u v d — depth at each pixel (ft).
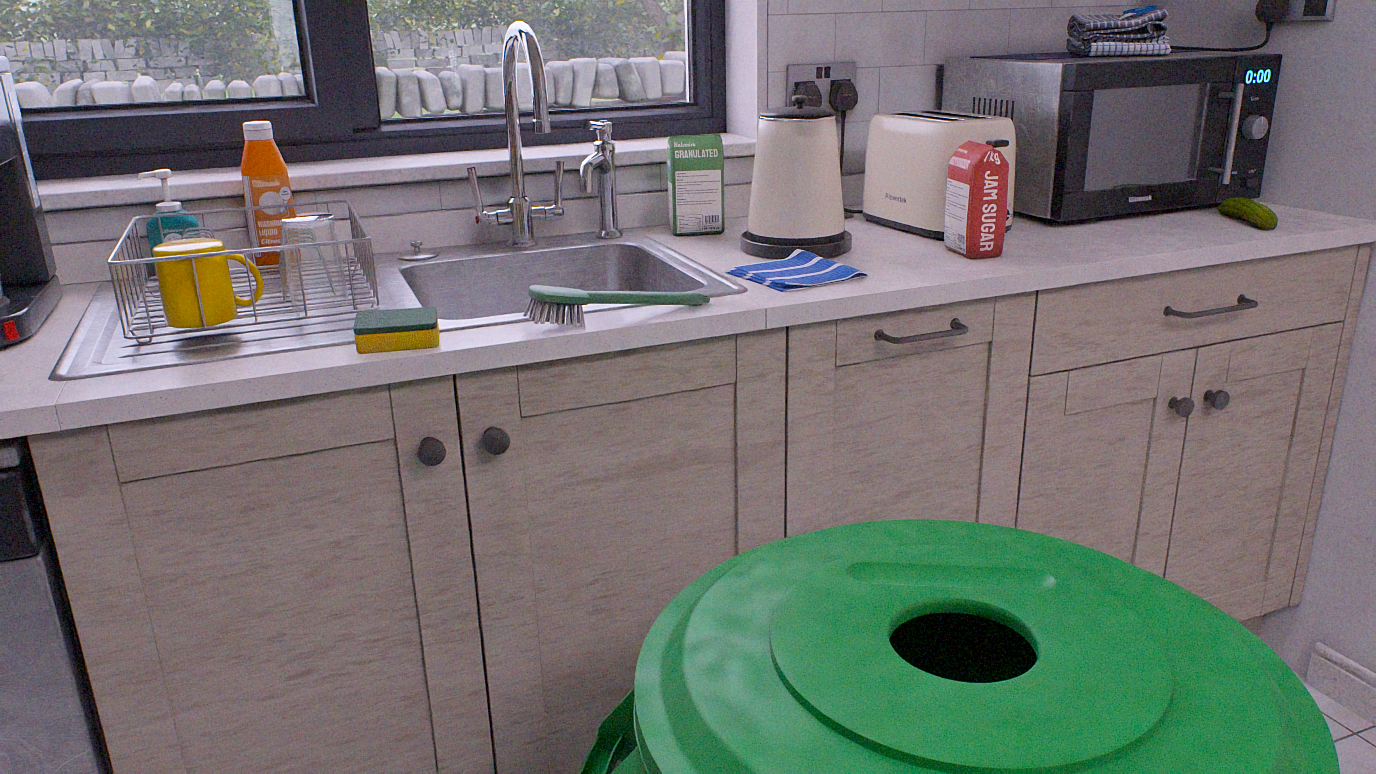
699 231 5.915
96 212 5.155
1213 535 6.197
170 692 4.064
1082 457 5.580
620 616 4.759
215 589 4.008
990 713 2.673
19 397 3.590
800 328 4.630
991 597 3.200
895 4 6.466
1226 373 5.777
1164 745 2.589
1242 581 6.439
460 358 4.008
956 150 5.291
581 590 4.637
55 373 3.790
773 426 4.734
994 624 3.883
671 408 4.530
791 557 3.532
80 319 4.504
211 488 3.886
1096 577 3.360
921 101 6.746
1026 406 5.300
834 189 5.303
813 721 2.710
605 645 4.776
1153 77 5.780
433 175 5.645
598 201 5.857
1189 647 2.981
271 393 3.778
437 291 5.502
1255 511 6.279
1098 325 5.304
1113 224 5.960
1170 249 5.319
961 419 5.177
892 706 2.710
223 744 4.213
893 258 5.278
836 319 4.695
